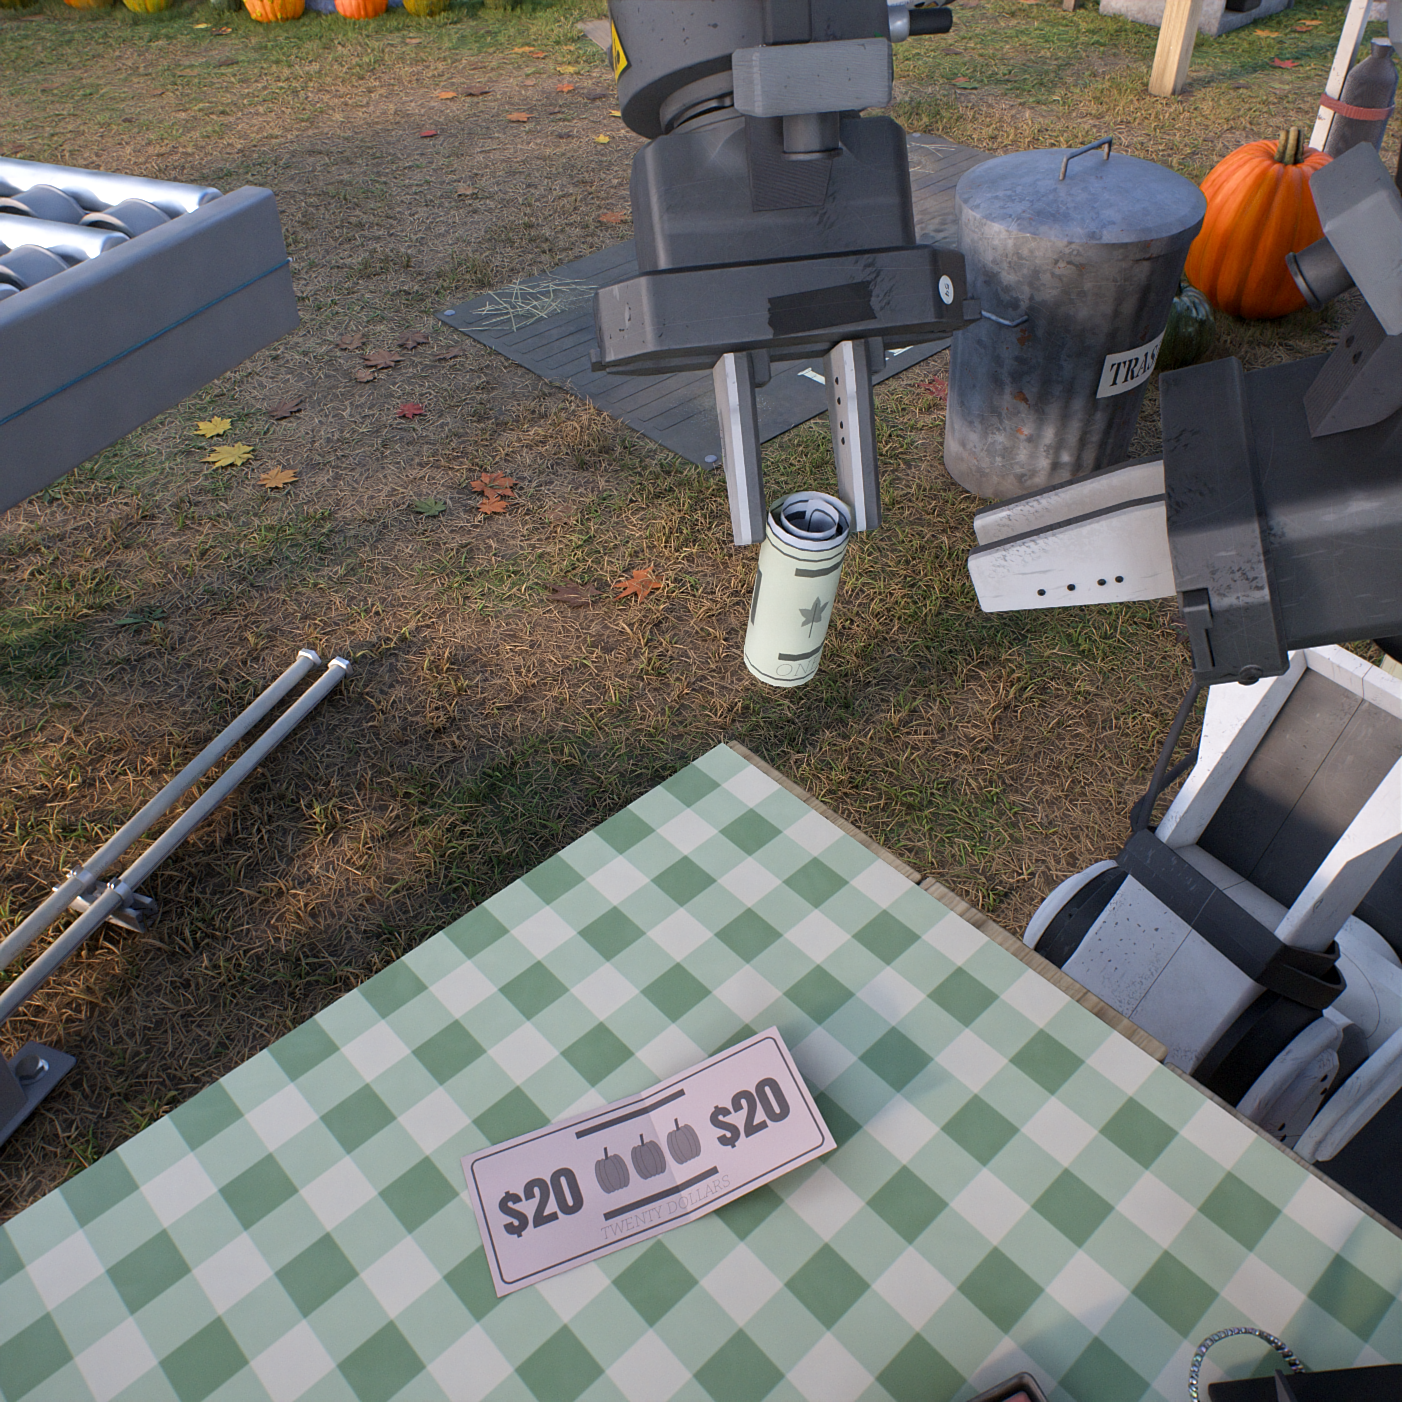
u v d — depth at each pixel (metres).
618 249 3.140
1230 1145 0.569
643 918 0.668
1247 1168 0.561
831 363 0.422
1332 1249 0.534
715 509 2.275
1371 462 0.329
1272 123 3.739
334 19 4.649
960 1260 0.533
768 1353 0.507
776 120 0.361
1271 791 0.817
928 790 1.753
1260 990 0.779
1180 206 1.977
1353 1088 1.055
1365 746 0.778
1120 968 0.819
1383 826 0.727
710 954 0.650
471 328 2.834
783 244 0.389
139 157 3.669
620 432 2.483
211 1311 0.522
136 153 3.696
